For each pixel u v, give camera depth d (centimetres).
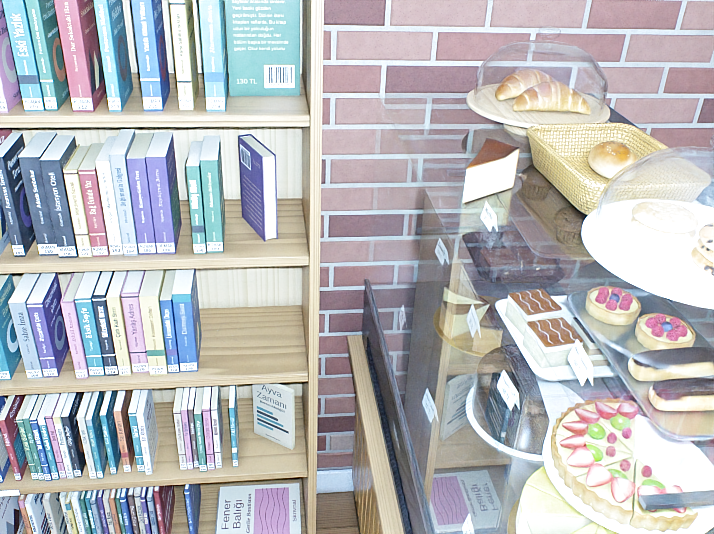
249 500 203.4
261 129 158.9
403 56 155.3
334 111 160.2
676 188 99.3
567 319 136.8
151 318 149.7
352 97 159.0
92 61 126.0
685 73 165.0
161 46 128.3
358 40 152.4
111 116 124.9
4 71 123.0
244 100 135.2
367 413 164.0
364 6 148.8
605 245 84.8
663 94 167.4
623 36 158.7
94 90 126.9
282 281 180.1
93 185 133.2
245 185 151.8
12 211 134.8
